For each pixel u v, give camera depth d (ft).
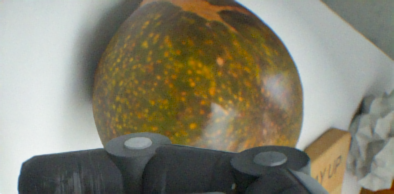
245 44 1.085
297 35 1.809
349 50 2.085
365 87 2.254
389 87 2.423
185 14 1.115
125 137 0.815
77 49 1.204
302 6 1.790
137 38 1.117
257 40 1.101
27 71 1.129
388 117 2.199
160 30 1.102
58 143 1.225
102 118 1.140
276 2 1.684
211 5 1.142
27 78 1.132
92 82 1.254
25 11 1.095
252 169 0.728
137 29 1.132
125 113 1.096
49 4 1.129
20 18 1.090
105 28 1.245
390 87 2.431
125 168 0.782
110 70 1.130
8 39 1.082
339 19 1.979
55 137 1.216
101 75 1.149
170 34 1.091
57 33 1.158
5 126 1.122
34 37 1.122
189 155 0.766
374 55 2.246
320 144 2.027
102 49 1.252
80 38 1.203
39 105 1.168
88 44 1.221
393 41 3.147
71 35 1.184
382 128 2.193
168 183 0.765
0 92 1.096
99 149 0.800
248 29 1.107
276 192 0.693
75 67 1.211
